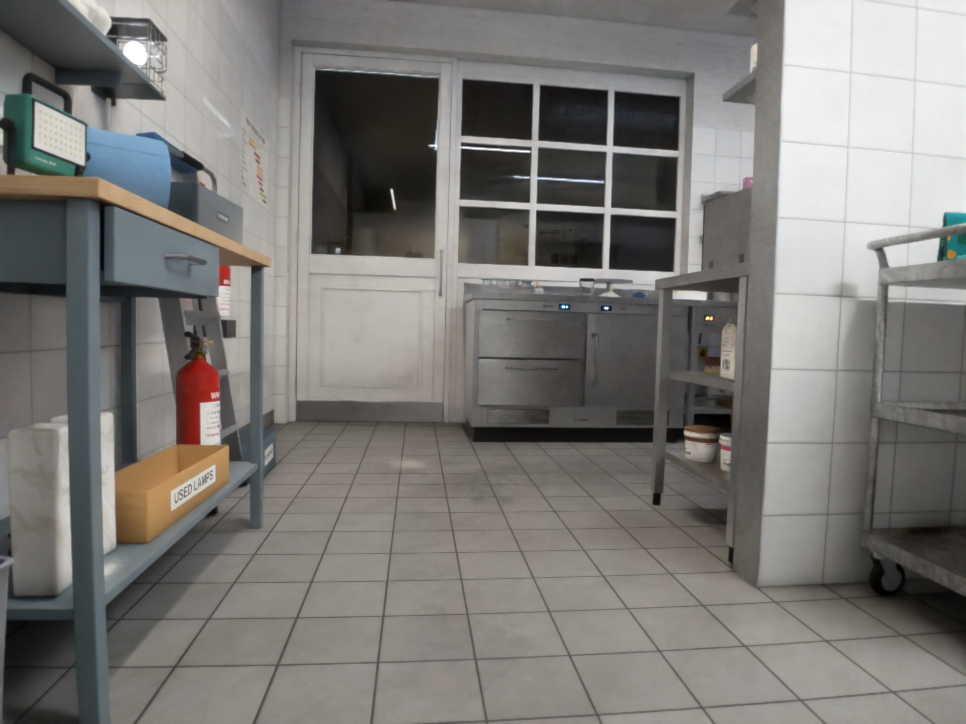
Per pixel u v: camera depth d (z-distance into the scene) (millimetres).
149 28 1737
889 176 1589
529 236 4330
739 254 1886
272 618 1372
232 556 1731
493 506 2313
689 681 1164
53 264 927
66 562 993
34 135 975
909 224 1605
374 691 1107
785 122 1545
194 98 2494
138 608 1389
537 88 4273
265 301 3795
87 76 1526
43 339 1512
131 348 1899
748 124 4347
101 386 1809
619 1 3927
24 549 950
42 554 955
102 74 1530
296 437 3598
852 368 1609
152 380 2171
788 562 1620
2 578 756
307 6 3935
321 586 1554
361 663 1200
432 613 1426
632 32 4205
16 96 959
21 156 964
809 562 1628
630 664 1223
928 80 1587
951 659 1244
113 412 1886
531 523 2120
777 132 1552
